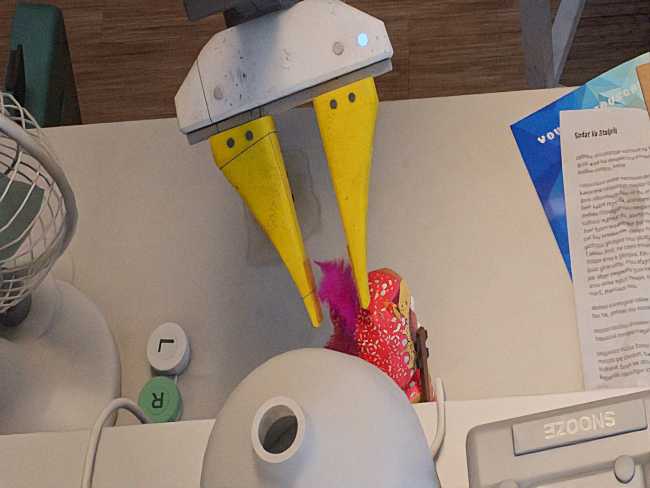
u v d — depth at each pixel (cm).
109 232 99.8
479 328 95.8
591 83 103.4
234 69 69.6
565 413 60.3
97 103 192.3
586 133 101.2
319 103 70.7
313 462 52.8
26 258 99.2
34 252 99.3
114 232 99.8
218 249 98.9
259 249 98.8
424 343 77.1
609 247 97.8
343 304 72.6
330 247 98.7
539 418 60.6
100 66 194.7
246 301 97.2
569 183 100.0
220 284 97.8
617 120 101.4
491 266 97.7
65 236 83.2
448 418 67.7
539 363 94.7
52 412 91.1
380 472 54.5
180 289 97.8
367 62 70.6
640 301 96.0
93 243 99.5
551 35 166.9
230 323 96.6
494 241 98.5
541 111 102.6
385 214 99.6
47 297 93.9
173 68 194.2
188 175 101.4
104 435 67.9
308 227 99.4
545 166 100.7
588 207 99.2
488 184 100.3
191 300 97.4
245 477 53.2
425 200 100.0
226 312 96.9
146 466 67.2
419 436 58.4
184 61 194.6
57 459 67.5
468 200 99.9
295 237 71.6
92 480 67.0
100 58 195.2
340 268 73.1
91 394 92.5
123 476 67.1
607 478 59.4
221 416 55.9
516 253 98.0
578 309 96.0
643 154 100.7
